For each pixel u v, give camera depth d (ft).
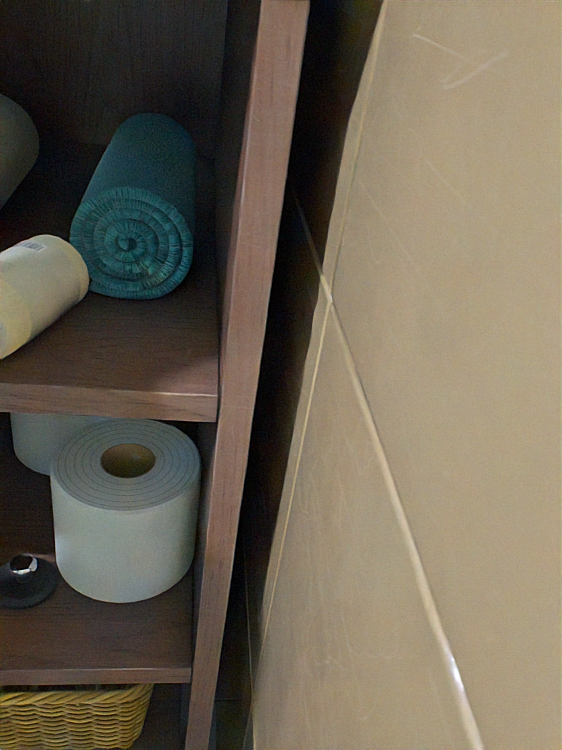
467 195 0.530
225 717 2.260
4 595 1.630
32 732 2.012
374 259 0.785
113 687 2.300
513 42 0.468
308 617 1.030
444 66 0.598
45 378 1.110
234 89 1.327
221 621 1.458
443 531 0.536
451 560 0.517
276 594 1.348
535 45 0.437
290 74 0.857
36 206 1.739
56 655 1.543
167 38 2.144
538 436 0.403
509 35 0.475
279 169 0.923
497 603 0.440
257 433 1.852
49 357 1.164
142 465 1.746
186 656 1.589
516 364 0.435
